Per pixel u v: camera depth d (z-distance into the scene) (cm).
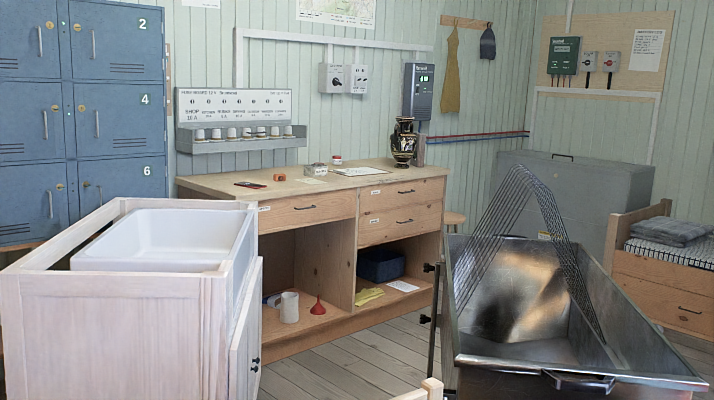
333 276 339.3
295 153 355.4
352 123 381.8
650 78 442.8
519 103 510.7
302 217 294.9
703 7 415.6
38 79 224.1
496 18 466.9
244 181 298.3
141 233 235.4
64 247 193.2
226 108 313.5
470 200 487.8
